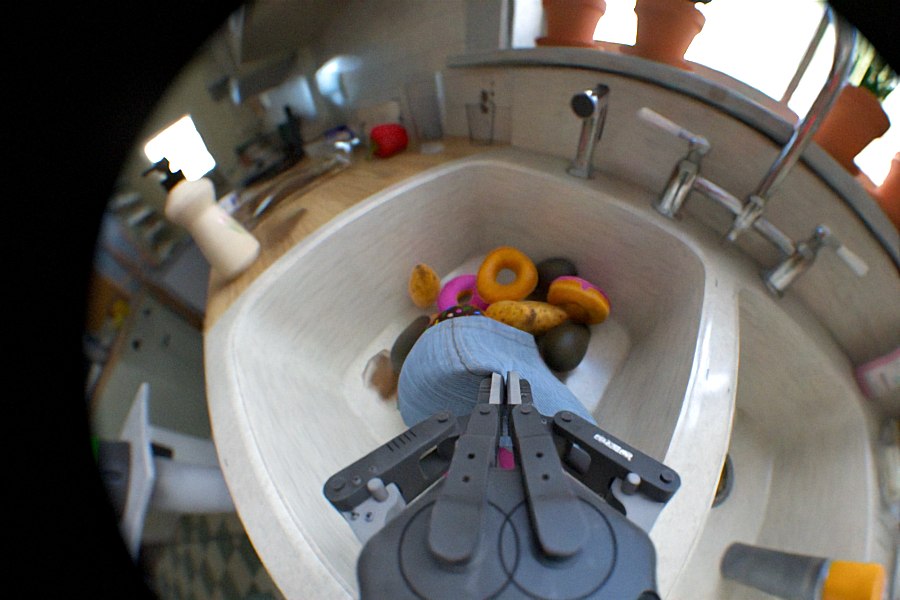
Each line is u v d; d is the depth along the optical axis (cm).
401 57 23.8
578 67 19.2
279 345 16.9
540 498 5.1
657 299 30.0
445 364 15.5
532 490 5.5
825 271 17.1
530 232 36.3
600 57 14.7
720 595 16.7
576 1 9.3
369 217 21.2
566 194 27.5
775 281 20.1
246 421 8.1
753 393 29.4
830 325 20.2
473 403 16.1
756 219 17.5
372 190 22.8
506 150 33.1
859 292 13.7
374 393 28.4
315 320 21.3
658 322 28.8
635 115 20.9
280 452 9.1
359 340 29.5
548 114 26.7
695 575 19.1
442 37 18.9
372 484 5.2
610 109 21.8
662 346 22.2
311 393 19.3
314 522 7.4
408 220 26.5
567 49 15.2
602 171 31.2
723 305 17.3
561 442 9.1
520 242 39.2
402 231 26.7
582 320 34.7
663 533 8.5
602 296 28.6
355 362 30.1
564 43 15.5
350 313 25.9
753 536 21.1
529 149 34.3
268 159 46.8
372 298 28.3
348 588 5.6
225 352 9.6
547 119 27.6
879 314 11.8
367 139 37.5
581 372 33.5
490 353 16.9
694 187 20.3
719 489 25.4
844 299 16.3
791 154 9.8
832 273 16.2
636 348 32.3
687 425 11.6
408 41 19.9
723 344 14.9
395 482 6.7
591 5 9.7
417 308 36.3
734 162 17.9
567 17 12.0
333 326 24.2
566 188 26.8
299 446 11.4
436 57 23.3
